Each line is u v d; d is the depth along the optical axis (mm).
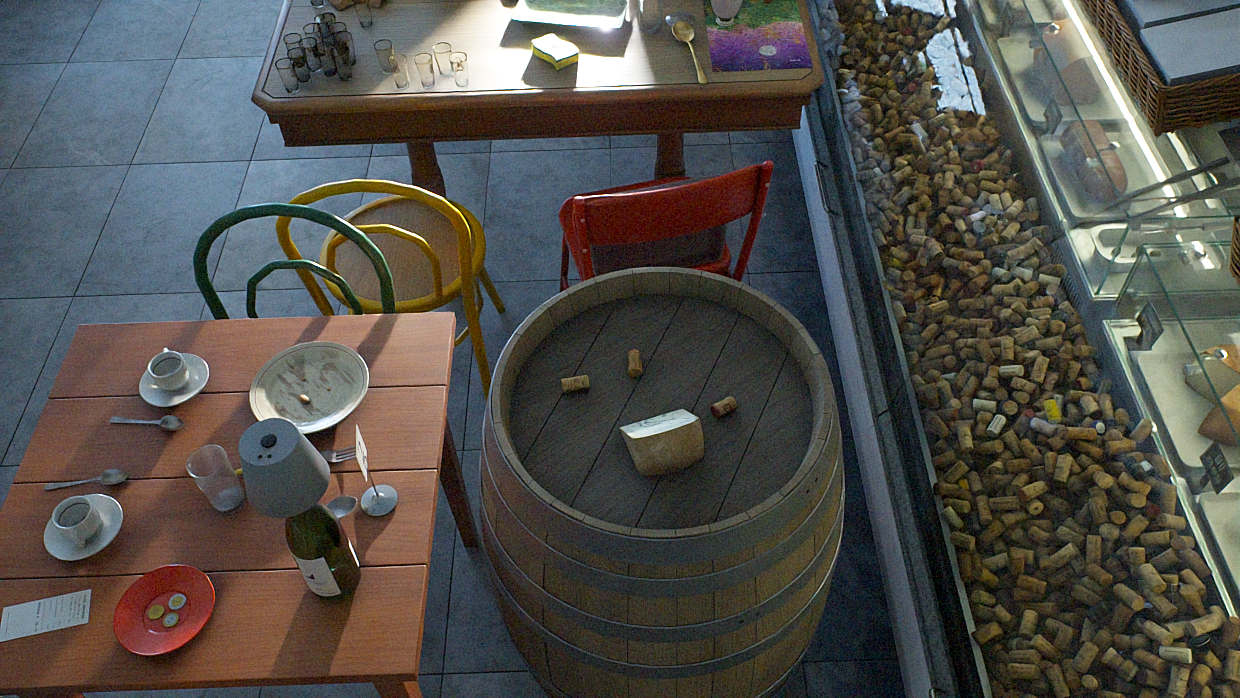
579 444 1671
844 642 2356
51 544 1680
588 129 2567
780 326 1791
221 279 3144
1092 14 1902
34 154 3547
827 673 2310
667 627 1632
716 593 1595
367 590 1631
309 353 1927
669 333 1817
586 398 1730
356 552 1675
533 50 2542
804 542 1650
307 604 1618
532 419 1705
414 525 1704
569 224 2579
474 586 2468
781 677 1954
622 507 1594
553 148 3500
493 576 1855
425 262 2514
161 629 1591
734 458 1646
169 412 1866
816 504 1634
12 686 1546
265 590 1635
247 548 1684
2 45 3972
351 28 2637
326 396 1871
